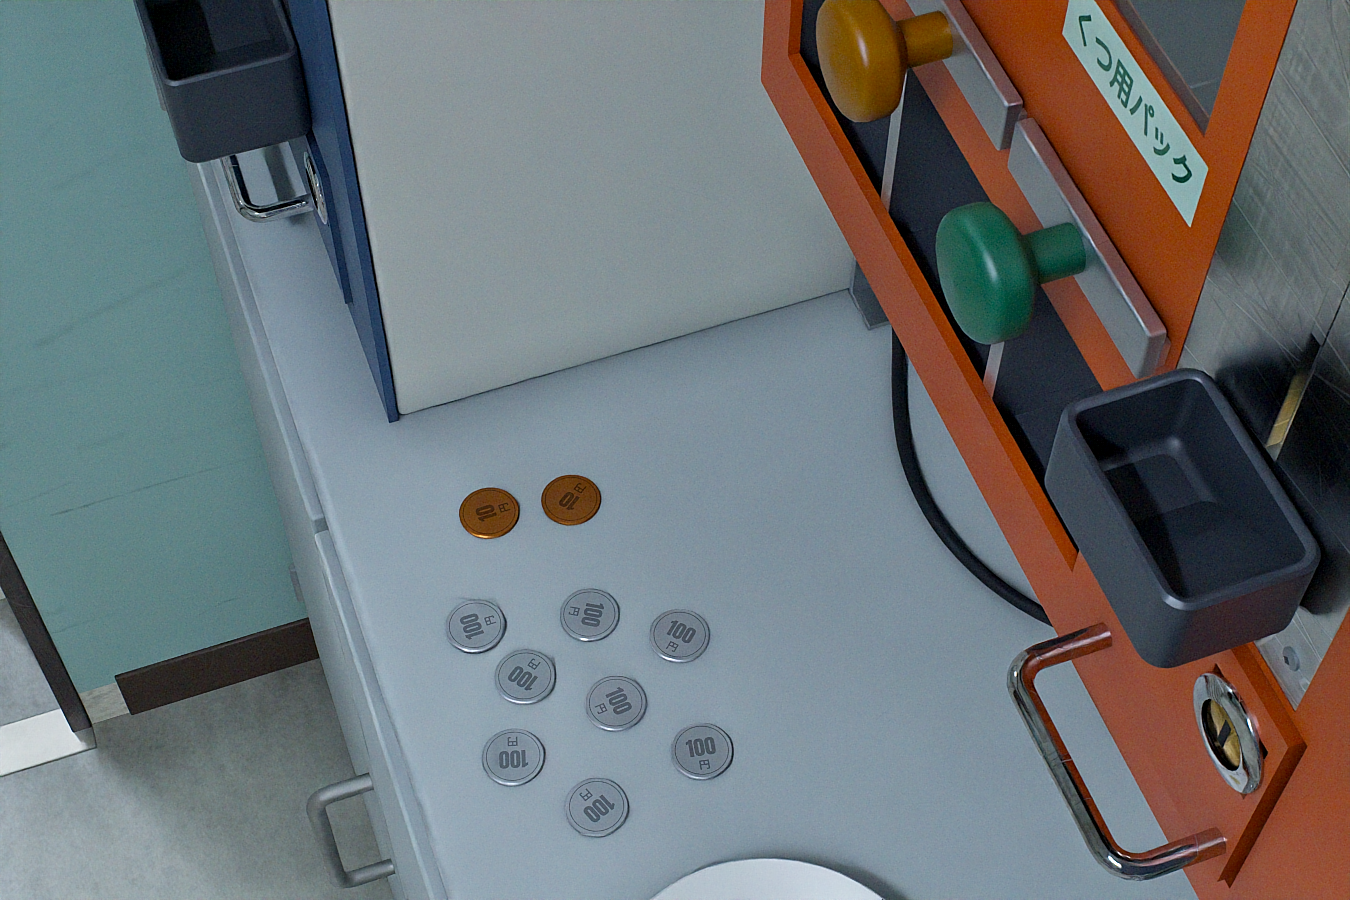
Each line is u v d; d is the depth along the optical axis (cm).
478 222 77.5
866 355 87.4
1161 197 44.6
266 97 76.5
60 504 143.5
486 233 78.1
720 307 86.9
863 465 84.3
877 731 77.6
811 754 77.0
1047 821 75.6
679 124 77.1
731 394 86.2
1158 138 43.9
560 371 86.8
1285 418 42.7
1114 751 77.2
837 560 81.7
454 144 73.8
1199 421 45.2
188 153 77.5
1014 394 59.1
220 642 163.8
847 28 50.2
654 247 82.3
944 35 51.5
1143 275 46.5
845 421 85.5
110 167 121.0
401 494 83.3
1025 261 46.3
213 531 152.1
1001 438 58.1
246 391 141.0
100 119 117.9
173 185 123.8
